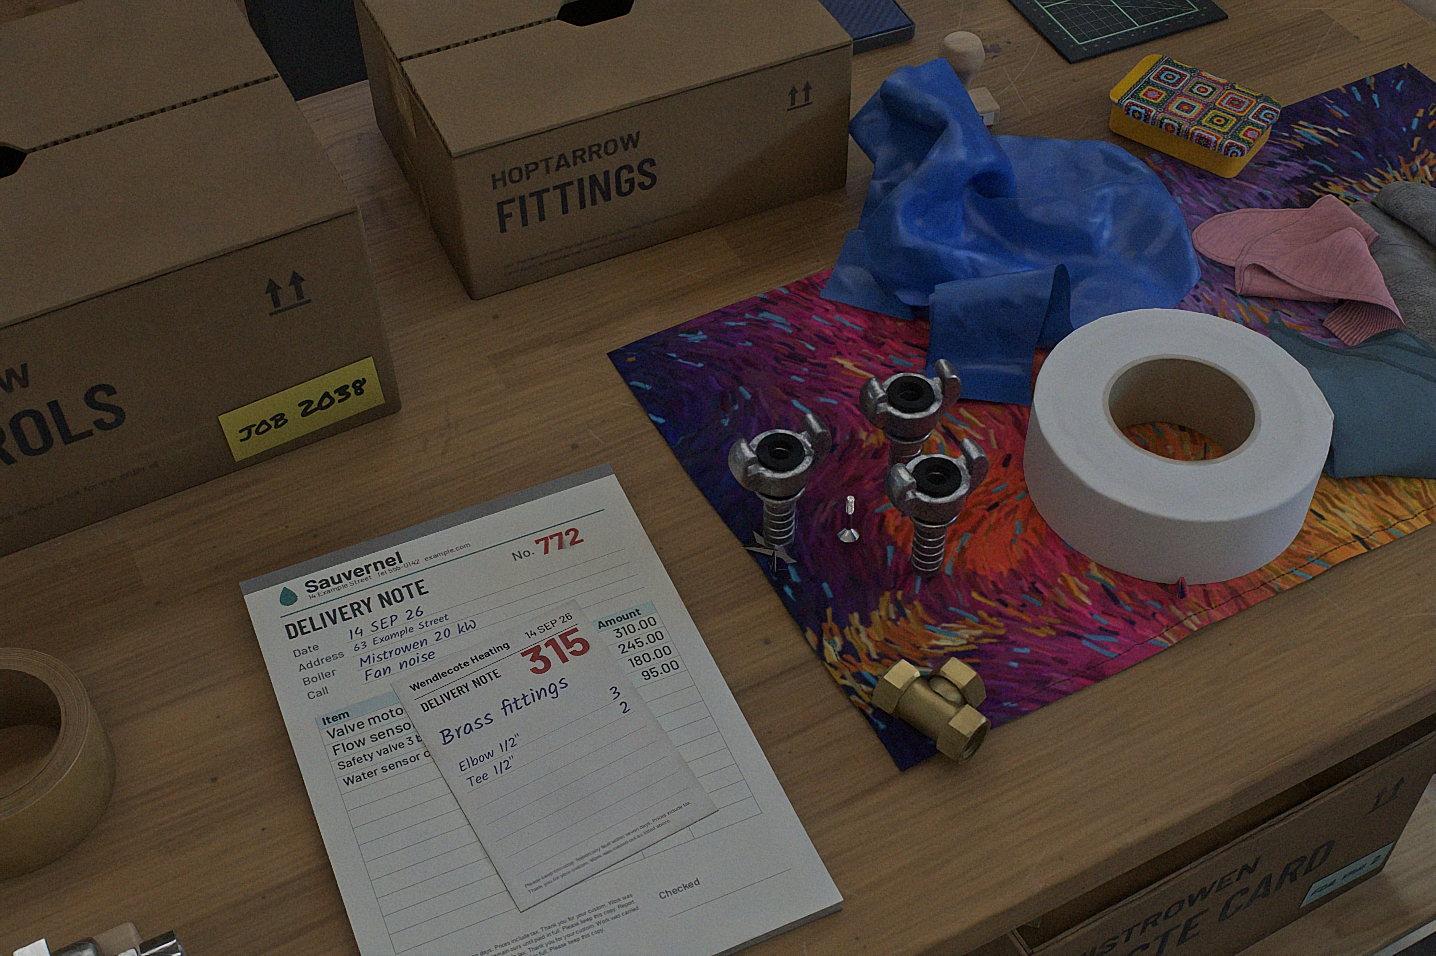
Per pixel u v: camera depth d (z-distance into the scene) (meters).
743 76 1.061
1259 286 1.075
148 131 0.964
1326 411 0.943
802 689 0.899
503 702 0.887
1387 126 1.192
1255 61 1.246
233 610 0.940
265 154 0.948
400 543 0.959
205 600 0.945
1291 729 0.877
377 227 1.145
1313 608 0.927
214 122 0.968
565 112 1.033
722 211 1.130
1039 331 1.019
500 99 1.043
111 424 0.939
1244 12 1.286
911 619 0.925
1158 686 0.896
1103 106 1.214
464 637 0.916
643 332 1.075
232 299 0.922
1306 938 1.473
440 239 1.126
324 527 0.977
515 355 1.064
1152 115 1.156
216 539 0.973
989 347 1.030
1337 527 0.958
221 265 0.904
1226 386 0.968
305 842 0.846
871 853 0.836
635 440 1.016
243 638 0.927
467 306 1.093
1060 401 0.951
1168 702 0.889
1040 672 0.901
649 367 1.051
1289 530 0.933
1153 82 1.179
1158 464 0.920
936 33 1.275
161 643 0.926
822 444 0.904
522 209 1.060
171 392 0.944
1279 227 1.117
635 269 1.113
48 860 0.838
